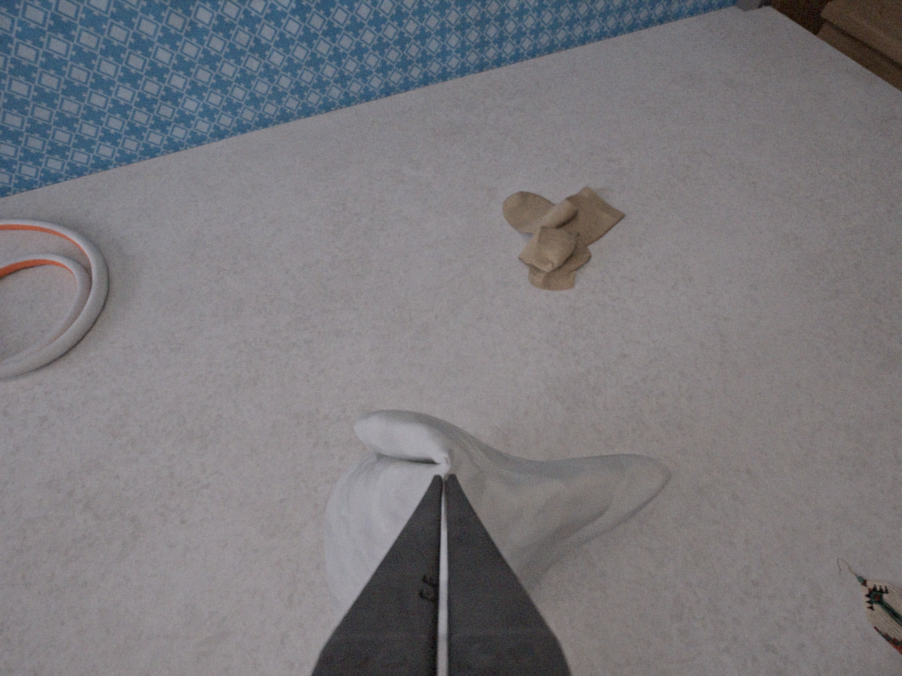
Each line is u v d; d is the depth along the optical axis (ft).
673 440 1.461
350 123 2.281
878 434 1.463
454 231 1.915
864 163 2.091
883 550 1.296
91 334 1.685
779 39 2.612
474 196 2.016
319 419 1.511
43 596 1.265
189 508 1.376
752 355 1.609
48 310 1.741
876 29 3.173
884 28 3.178
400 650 0.242
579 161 2.121
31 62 1.716
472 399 1.539
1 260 1.867
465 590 0.308
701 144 2.170
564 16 2.420
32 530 1.350
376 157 2.152
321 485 1.405
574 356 1.616
